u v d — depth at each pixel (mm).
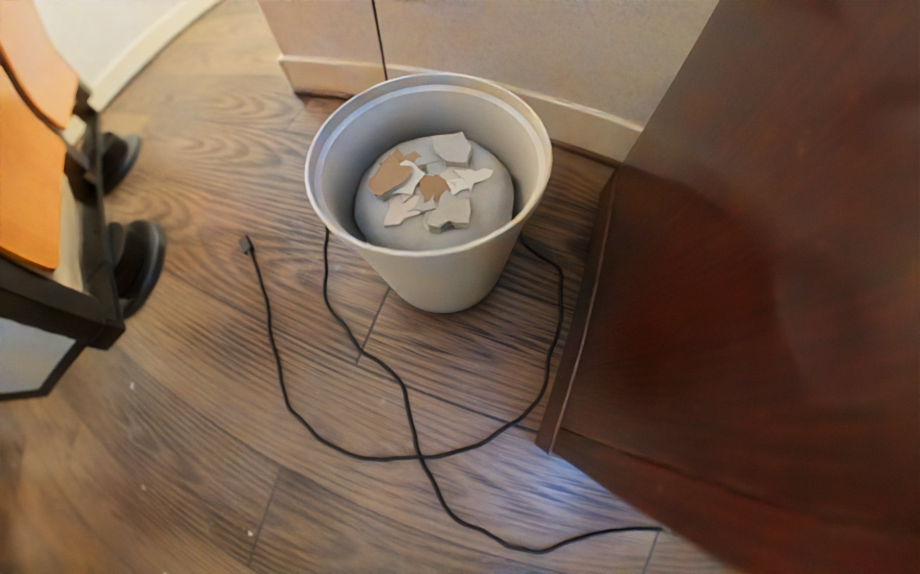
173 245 509
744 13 153
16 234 197
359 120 299
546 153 260
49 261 241
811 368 79
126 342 444
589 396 293
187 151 593
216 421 407
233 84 671
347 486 385
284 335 453
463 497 382
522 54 430
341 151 301
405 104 316
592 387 295
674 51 330
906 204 51
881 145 60
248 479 381
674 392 163
